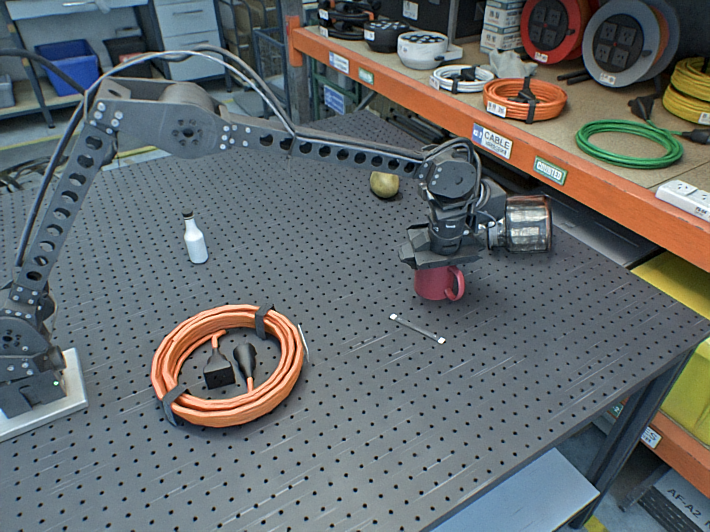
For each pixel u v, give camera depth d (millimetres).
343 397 796
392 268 1053
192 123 573
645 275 1225
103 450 723
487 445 728
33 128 3682
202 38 3881
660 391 1004
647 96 1492
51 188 1328
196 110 568
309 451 722
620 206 1108
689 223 988
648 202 1049
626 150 1243
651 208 1046
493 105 1390
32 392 751
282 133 641
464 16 1944
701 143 1267
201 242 1040
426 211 1228
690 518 1359
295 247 1113
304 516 648
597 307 956
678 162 1192
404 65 1793
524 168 1315
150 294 991
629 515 1448
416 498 666
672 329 909
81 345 885
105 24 4103
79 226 1184
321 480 687
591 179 1149
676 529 1379
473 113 1435
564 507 1235
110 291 999
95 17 4041
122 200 1277
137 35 3892
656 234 1056
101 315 945
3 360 693
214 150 609
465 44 2009
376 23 1945
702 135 1253
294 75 2359
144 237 1146
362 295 987
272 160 1449
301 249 1107
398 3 2167
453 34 1960
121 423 759
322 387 811
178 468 701
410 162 755
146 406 783
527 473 1306
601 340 889
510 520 1211
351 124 1658
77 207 618
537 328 913
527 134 1320
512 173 2259
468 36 2007
